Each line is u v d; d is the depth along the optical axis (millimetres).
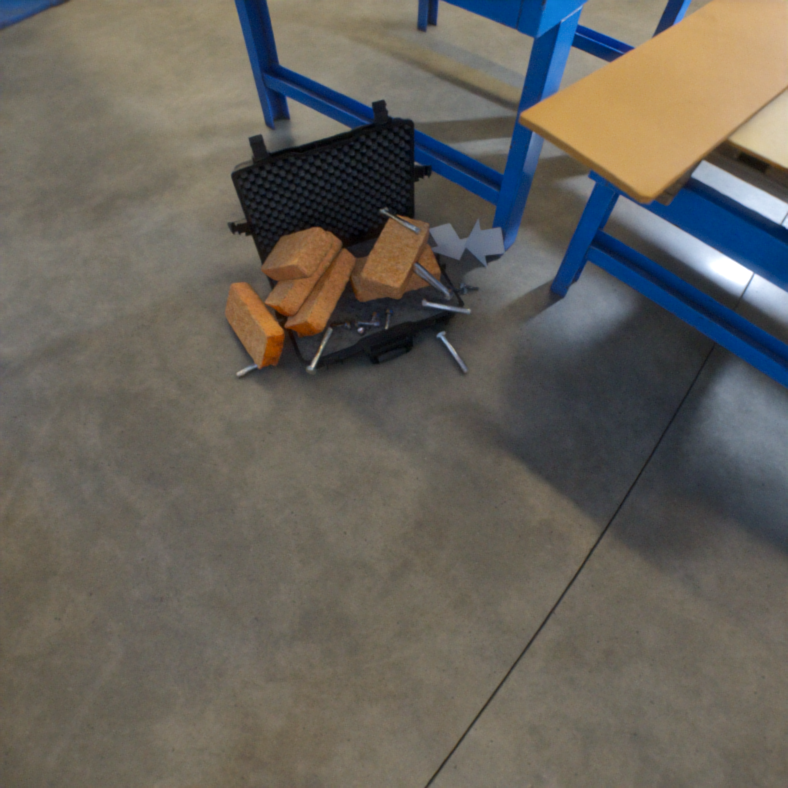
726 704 893
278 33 1892
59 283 1344
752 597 976
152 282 1337
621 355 1228
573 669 928
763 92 626
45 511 1064
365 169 1133
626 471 1100
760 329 1017
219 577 1008
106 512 1064
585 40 1516
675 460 1109
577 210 1441
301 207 1158
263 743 875
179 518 1060
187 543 1037
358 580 1007
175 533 1046
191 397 1185
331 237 1044
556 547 1031
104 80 1777
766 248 741
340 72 1756
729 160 627
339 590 999
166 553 1028
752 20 704
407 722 892
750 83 635
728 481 1085
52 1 2009
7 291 1336
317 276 1136
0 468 1107
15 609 973
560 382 1196
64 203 1485
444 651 947
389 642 955
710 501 1066
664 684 911
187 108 1680
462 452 1123
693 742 867
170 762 860
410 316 1207
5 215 1469
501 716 894
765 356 988
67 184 1523
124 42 1893
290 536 1045
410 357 1227
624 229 1410
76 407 1175
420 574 1012
